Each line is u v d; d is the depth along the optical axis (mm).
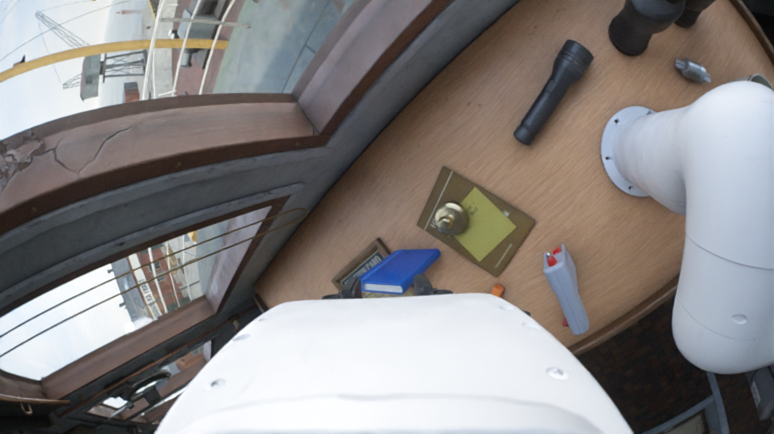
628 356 1062
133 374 654
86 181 130
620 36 213
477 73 369
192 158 224
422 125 444
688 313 93
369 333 66
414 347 57
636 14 145
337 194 589
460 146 421
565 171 346
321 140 376
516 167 385
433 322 73
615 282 340
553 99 300
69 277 169
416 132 453
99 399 555
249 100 303
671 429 661
